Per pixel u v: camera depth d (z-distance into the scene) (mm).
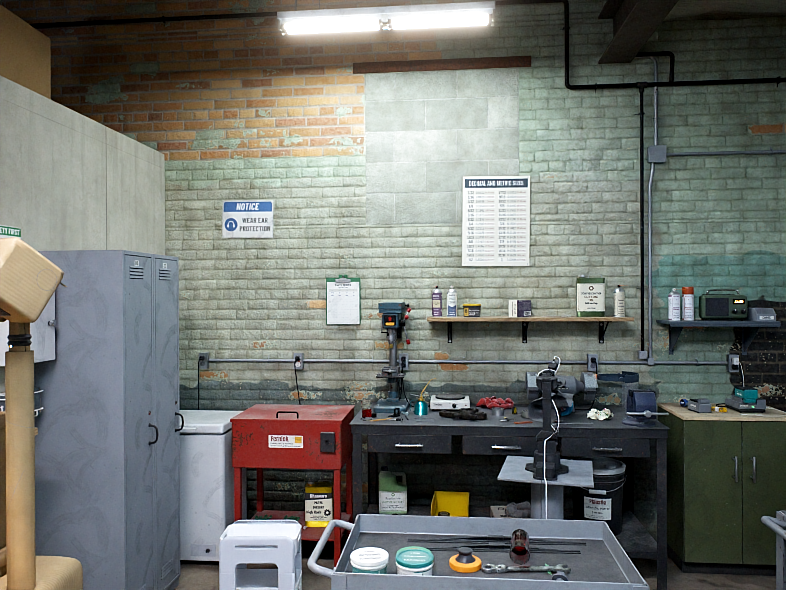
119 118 4377
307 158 4251
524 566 1816
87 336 2919
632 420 3427
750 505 3528
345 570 1827
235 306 4304
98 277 2912
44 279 1258
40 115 3035
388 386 4203
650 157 3989
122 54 4373
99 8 4388
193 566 3738
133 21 4330
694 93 4013
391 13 3537
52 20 4423
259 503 4088
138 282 3047
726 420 3533
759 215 3972
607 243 4063
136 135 4368
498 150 4129
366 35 4210
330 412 3832
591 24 4068
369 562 1709
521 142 4115
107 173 3623
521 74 4112
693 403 3701
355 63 4209
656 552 3367
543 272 4103
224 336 4312
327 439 3573
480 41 4136
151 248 4150
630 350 4054
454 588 1648
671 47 4020
